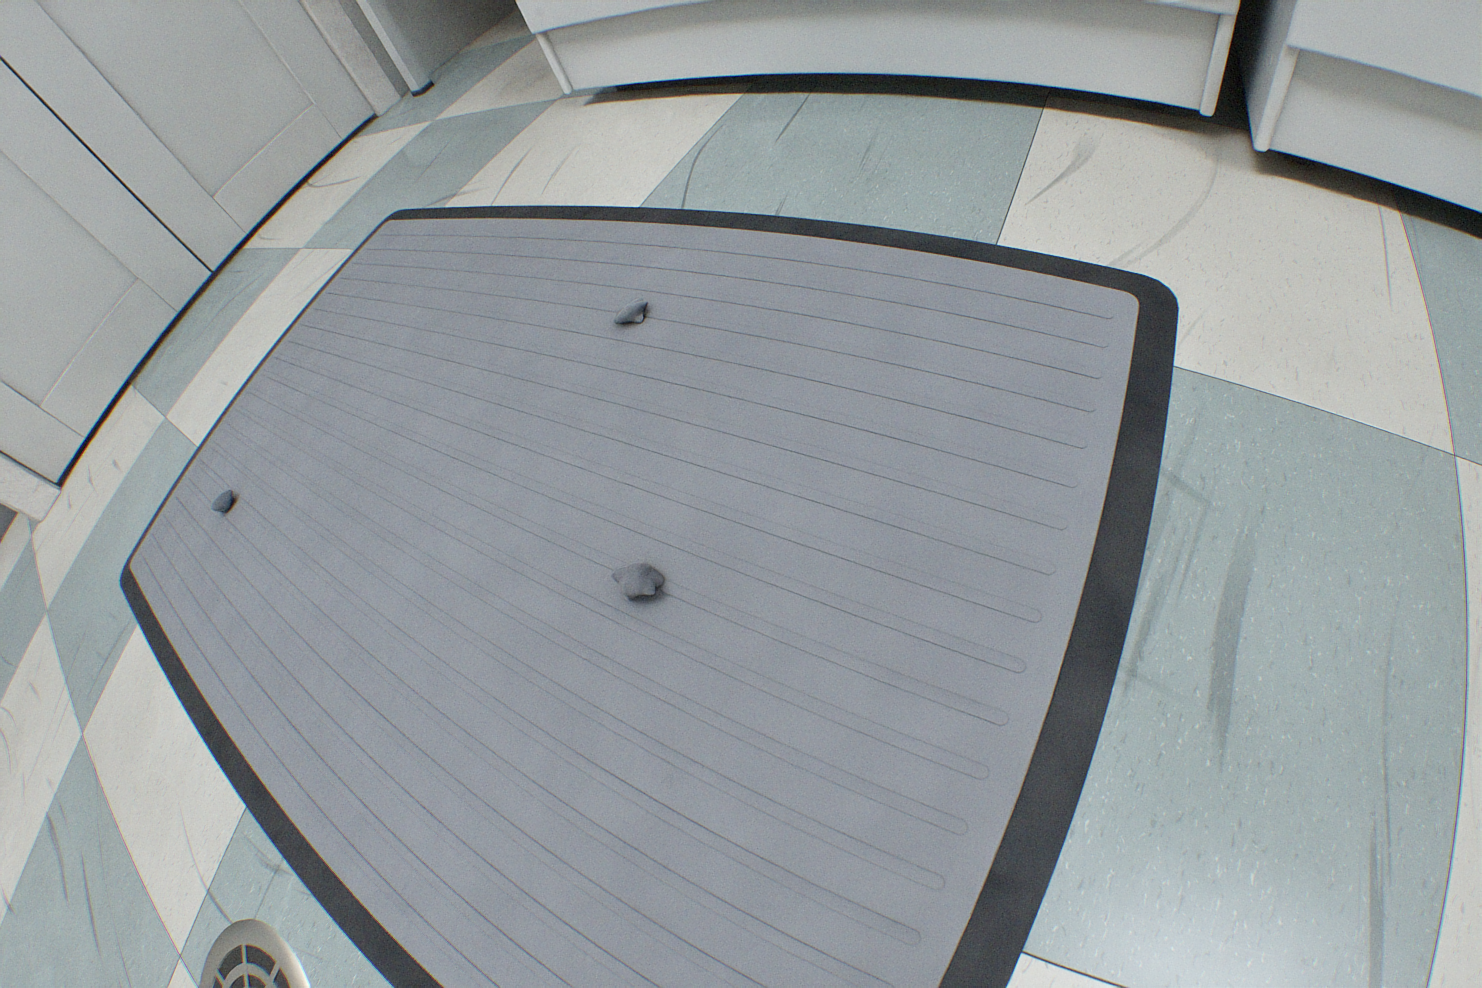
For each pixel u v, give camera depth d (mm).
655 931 228
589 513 343
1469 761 171
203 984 248
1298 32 258
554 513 349
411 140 805
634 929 230
